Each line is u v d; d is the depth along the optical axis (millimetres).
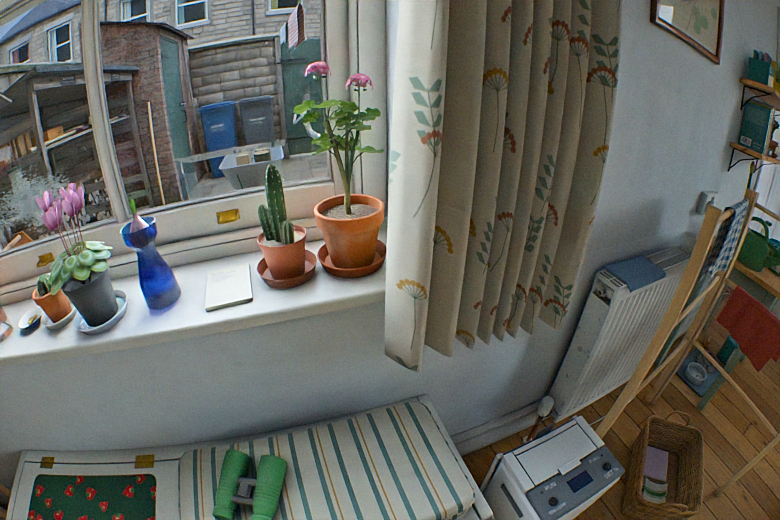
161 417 620
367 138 695
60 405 501
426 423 698
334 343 677
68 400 505
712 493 773
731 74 724
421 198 440
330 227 586
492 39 374
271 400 701
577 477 611
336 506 527
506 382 997
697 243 548
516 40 382
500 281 579
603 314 823
